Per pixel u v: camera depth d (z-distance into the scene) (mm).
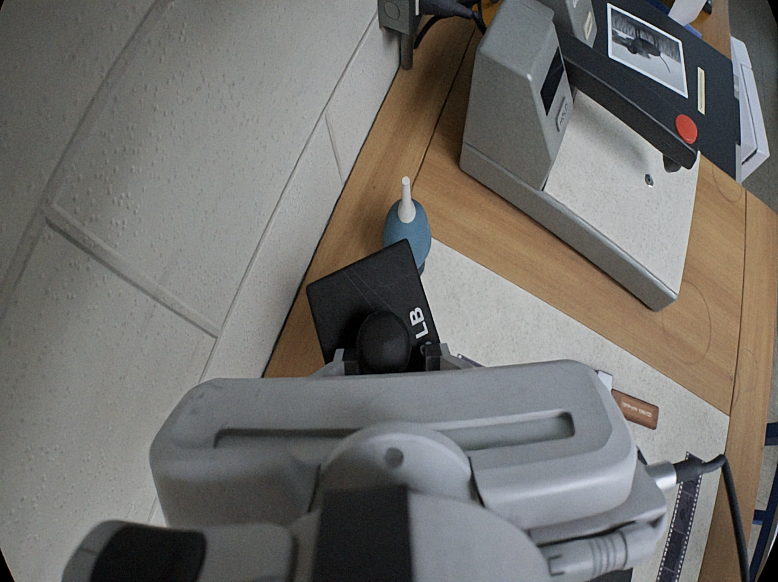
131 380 233
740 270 434
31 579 170
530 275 451
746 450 372
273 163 329
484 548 69
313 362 438
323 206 463
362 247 471
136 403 244
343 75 396
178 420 140
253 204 320
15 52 107
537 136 358
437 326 442
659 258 386
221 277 308
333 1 325
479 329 438
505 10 335
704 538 353
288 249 411
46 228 144
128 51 159
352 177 496
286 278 429
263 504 113
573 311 436
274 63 280
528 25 330
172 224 234
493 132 394
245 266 339
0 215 120
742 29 1703
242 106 263
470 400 157
